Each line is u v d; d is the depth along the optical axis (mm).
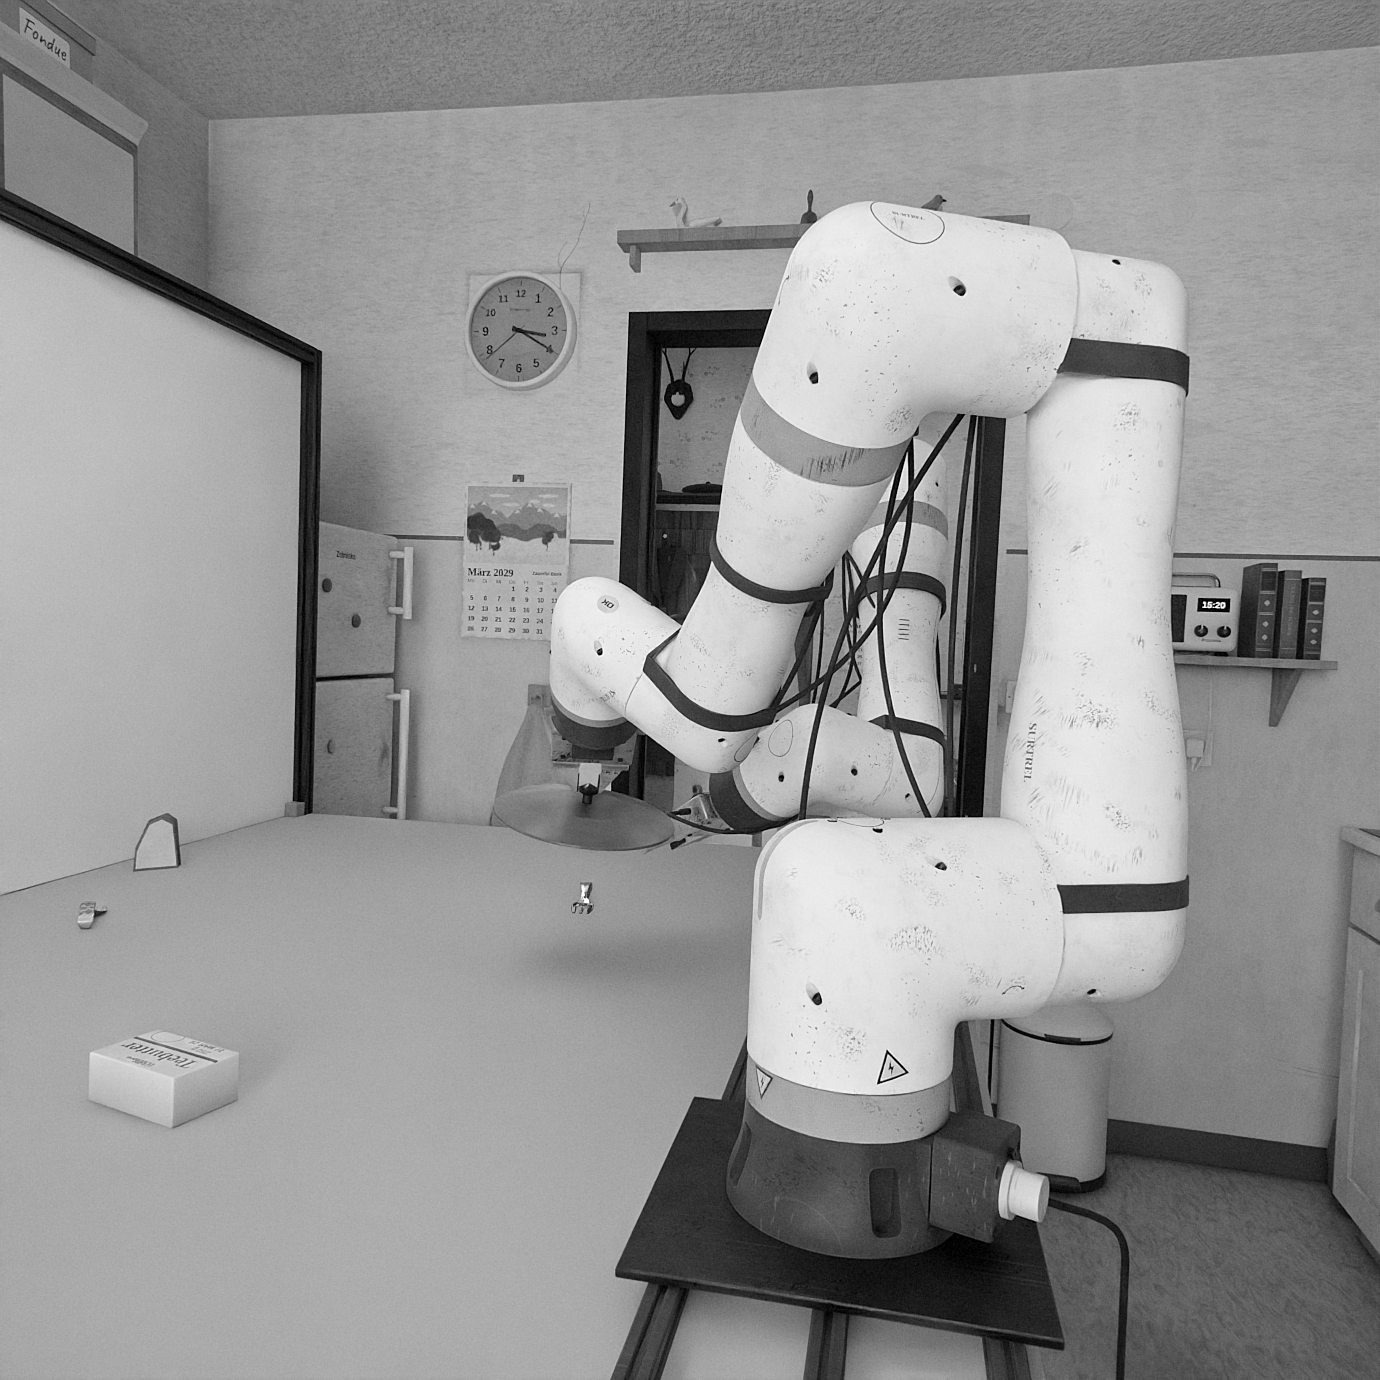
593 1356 619
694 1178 766
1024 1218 734
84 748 1695
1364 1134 2293
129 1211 751
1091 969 733
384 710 2912
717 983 1279
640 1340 603
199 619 1949
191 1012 1124
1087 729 746
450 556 3037
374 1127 883
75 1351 612
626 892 1706
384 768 2929
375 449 3069
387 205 3029
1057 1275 2204
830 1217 682
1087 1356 1962
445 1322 644
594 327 2928
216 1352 613
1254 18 2435
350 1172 811
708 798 1361
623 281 2906
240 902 1559
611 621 1039
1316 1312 2135
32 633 1585
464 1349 621
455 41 2641
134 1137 855
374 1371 601
